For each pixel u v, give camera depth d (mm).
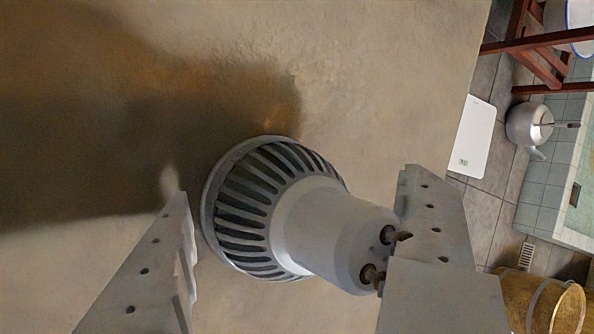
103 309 68
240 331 134
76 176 103
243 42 124
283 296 141
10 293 97
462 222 86
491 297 55
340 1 141
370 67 152
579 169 1737
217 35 119
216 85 120
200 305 125
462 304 54
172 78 113
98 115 104
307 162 112
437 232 85
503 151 1605
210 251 125
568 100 1642
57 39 97
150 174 113
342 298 157
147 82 110
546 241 1885
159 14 110
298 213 97
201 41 117
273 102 131
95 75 103
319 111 142
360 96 151
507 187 1648
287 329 144
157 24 110
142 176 112
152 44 109
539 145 1693
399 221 90
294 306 145
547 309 1380
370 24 150
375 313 168
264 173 115
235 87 124
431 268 60
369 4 149
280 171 106
